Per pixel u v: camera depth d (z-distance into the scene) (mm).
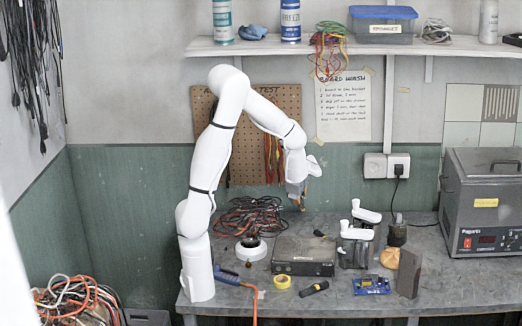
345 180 2221
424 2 1902
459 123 2072
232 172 2237
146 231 2414
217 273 1913
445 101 2046
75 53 2108
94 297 1764
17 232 1853
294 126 1745
